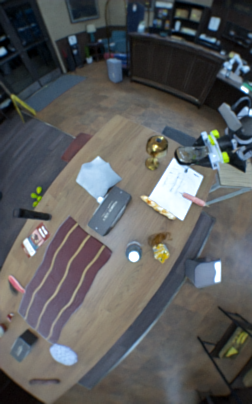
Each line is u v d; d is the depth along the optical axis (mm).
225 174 681
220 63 1155
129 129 717
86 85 2299
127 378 757
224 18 1116
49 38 1519
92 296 450
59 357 309
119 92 2188
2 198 1448
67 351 332
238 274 1261
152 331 1042
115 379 741
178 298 1187
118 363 853
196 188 618
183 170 645
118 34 2361
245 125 240
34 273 457
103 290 462
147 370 818
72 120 1913
